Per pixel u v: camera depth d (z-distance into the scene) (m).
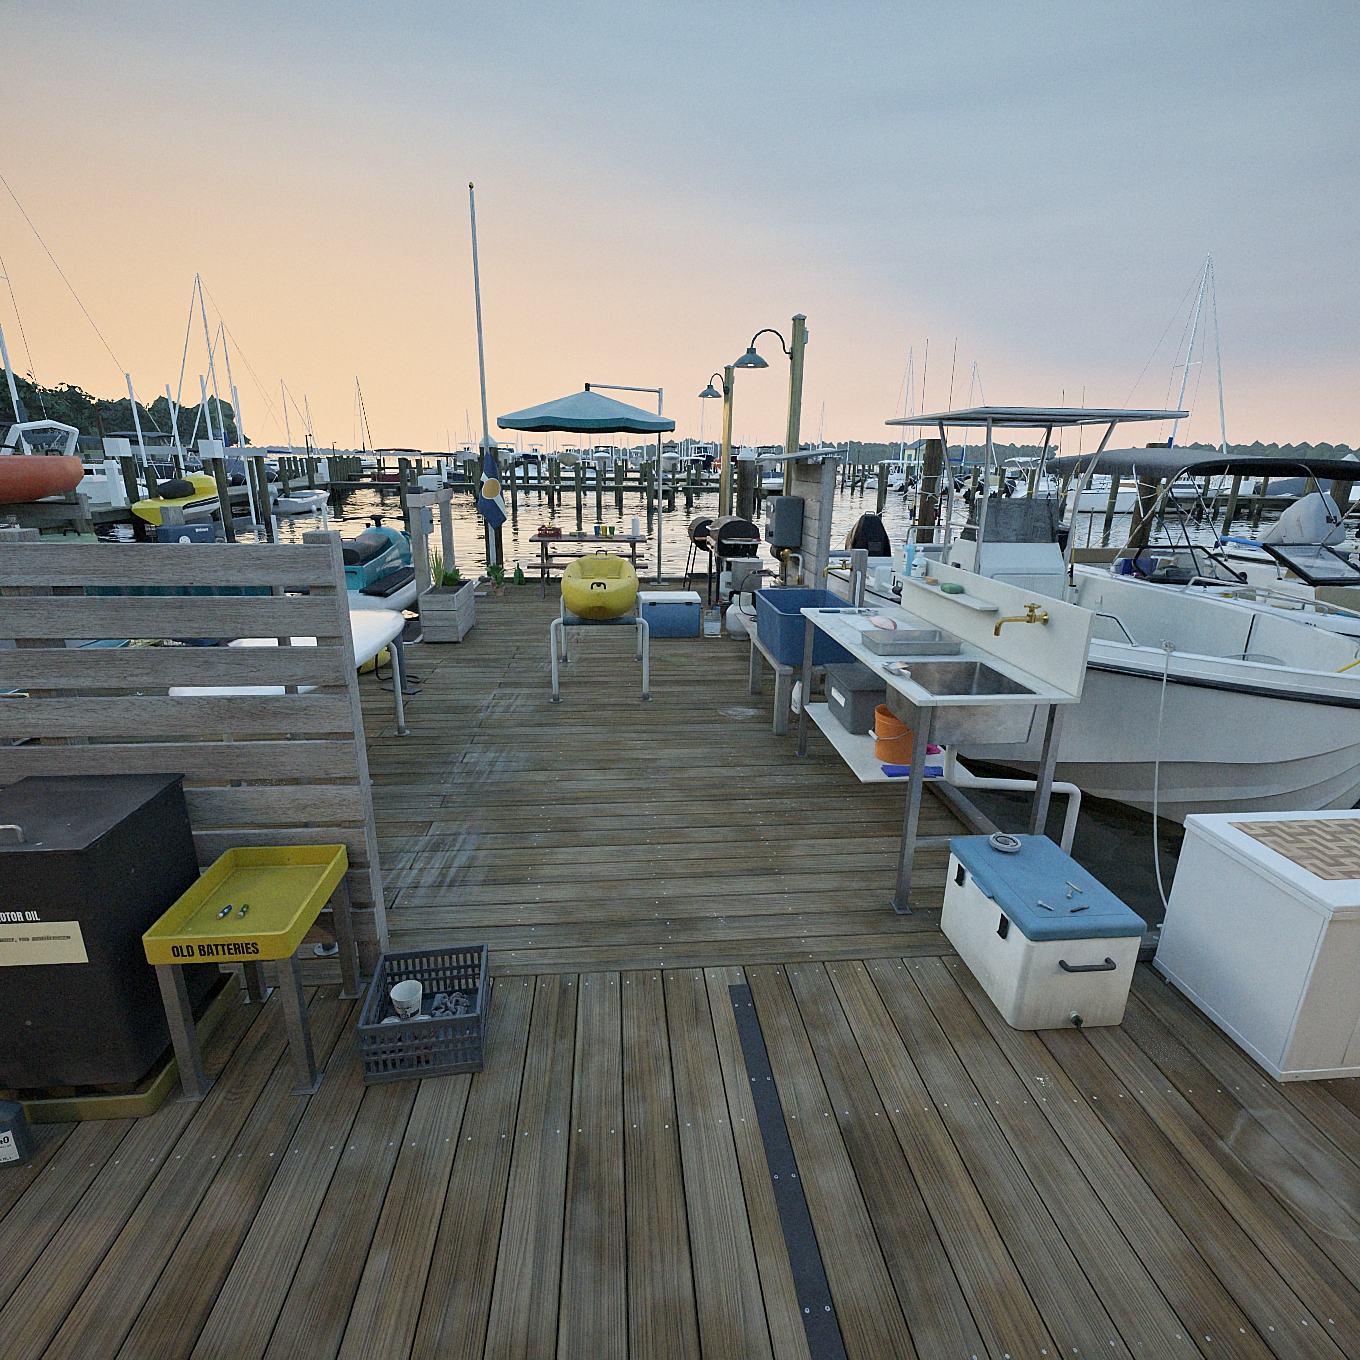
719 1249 1.657
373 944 2.479
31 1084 1.945
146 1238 1.661
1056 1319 1.530
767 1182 1.812
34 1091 2.009
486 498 9.736
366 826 2.353
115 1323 1.498
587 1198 1.767
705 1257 1.640
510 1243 1.662
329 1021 2.306
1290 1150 1.919
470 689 5.610
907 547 4.023
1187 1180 1.833
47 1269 1.595
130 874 1.943
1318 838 2.296
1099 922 2.223
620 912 2.881
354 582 7.613
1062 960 2.228
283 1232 1.679
